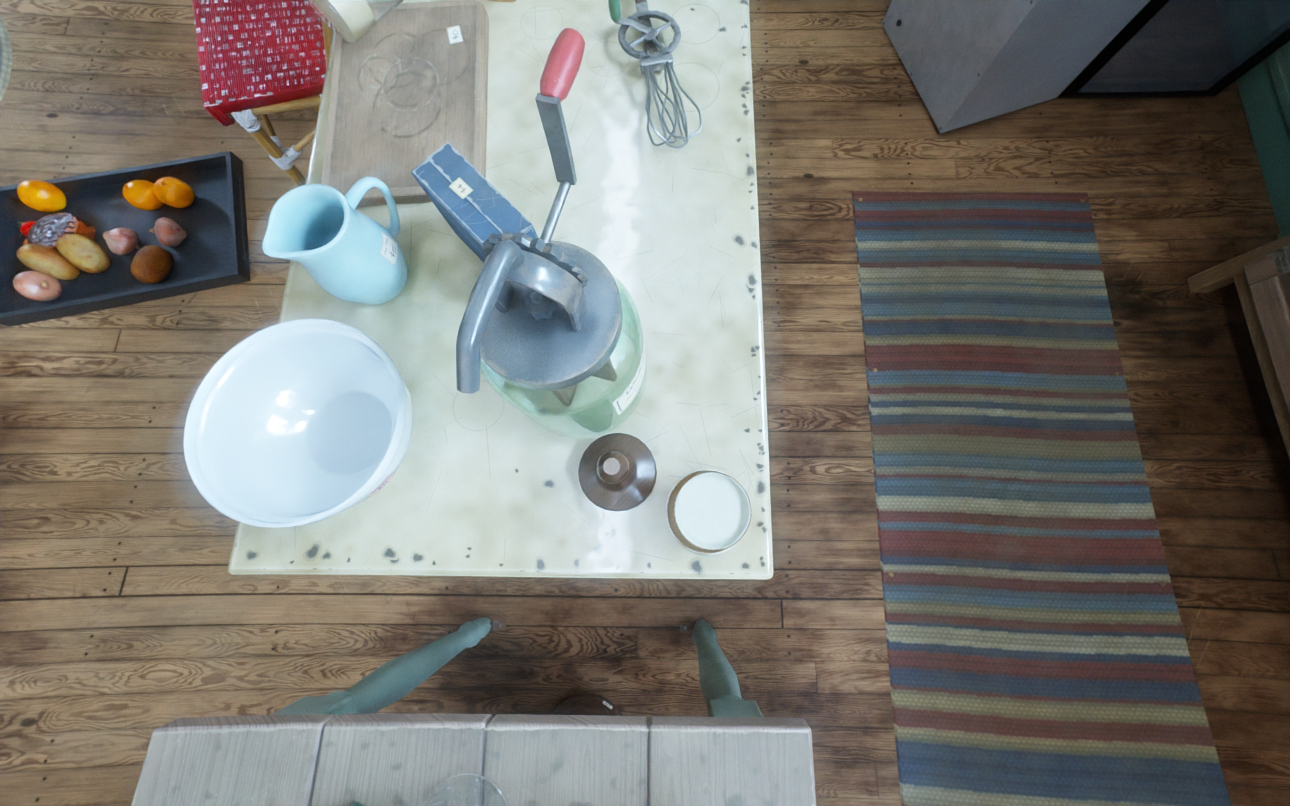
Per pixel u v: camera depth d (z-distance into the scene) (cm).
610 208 66.4
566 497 57.8
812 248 148.2
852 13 168.2
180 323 144.8
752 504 57.4
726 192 66.8
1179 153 154.1
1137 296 143.6
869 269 146.0
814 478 132.7
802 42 165.7
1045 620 123.6
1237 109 157.2
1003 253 146.7
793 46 165.4
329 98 71.0
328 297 63.9
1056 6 120.1
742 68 71.5
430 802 49.1
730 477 53.3
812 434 135.4
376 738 50.5
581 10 74.2
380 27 71.6
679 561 56.0
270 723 51.2
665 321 62.6
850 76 162.4
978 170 153.8
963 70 140.0
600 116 69.8
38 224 146.7
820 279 145.9
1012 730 118.2
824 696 120.6
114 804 117.7
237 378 53.4
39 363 142.3
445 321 63.0
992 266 145.8
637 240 65.3
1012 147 155.5
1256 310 128.9
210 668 123.6
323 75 111.4
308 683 122.5
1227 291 143.6
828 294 144.8
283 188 154.9
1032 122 157.5
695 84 70.9
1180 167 153.0
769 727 50.4
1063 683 120.4
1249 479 131.6
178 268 148.0
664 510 57.3
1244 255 131.6
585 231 65.7
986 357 139.4
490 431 59.6
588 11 74.2
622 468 51.3
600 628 124.6
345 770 49.9
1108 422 134.8
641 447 57.1
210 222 151.5
